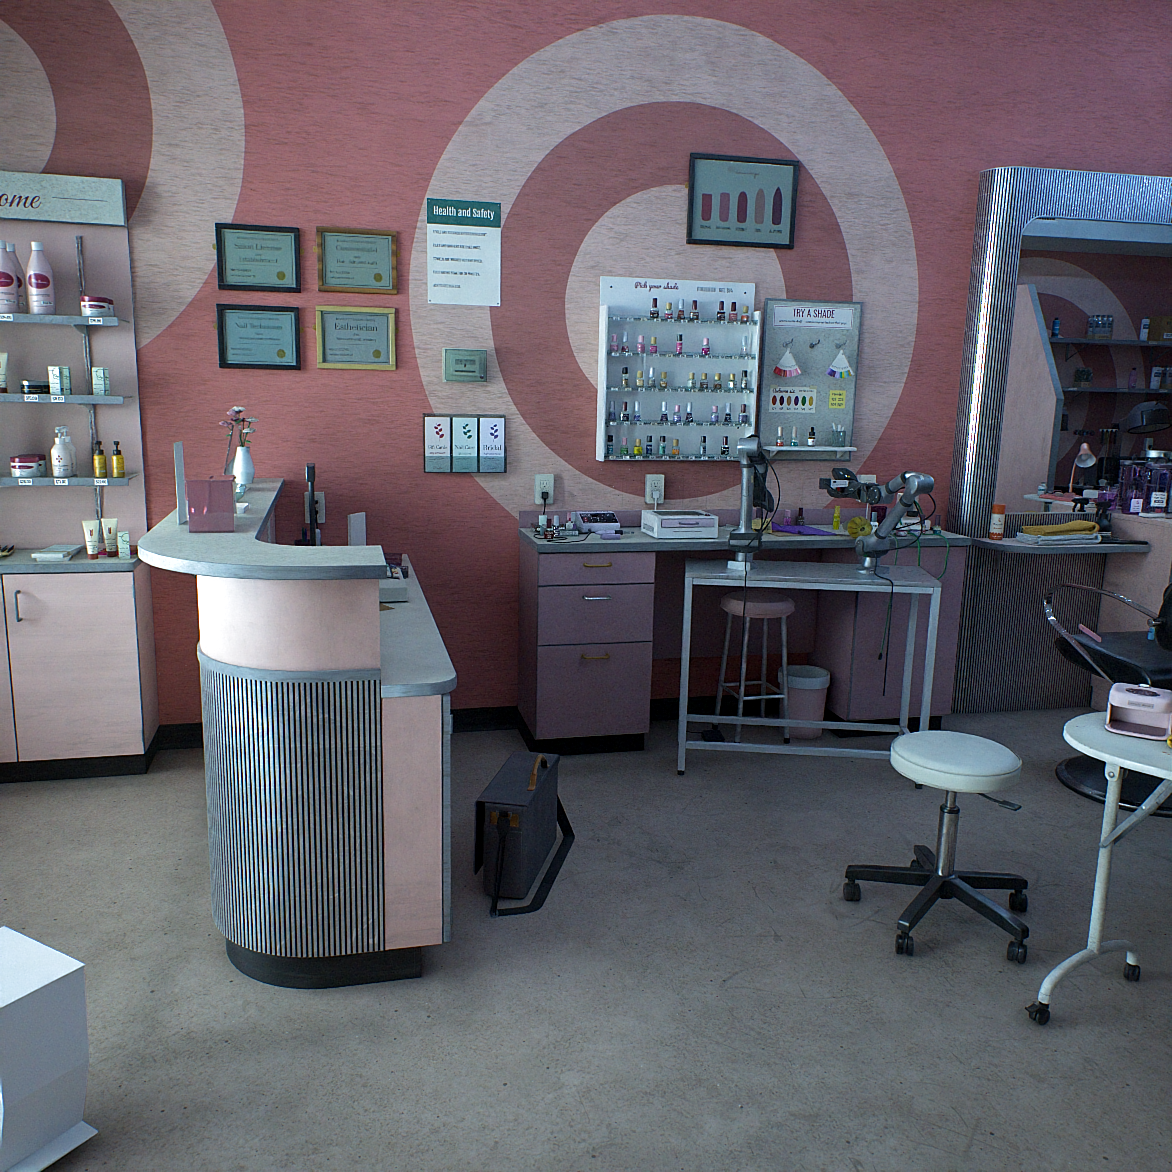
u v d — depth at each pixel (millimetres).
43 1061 1849
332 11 3654
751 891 2988
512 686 4302
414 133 3794
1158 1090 2188
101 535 3786
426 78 3768
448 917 2481
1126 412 4587
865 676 4212
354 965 2474
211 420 3822
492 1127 2026
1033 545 4349
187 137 3624
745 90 4048
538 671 3874
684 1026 2355
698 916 2840
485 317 3982
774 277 4224
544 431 4123
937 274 4390
